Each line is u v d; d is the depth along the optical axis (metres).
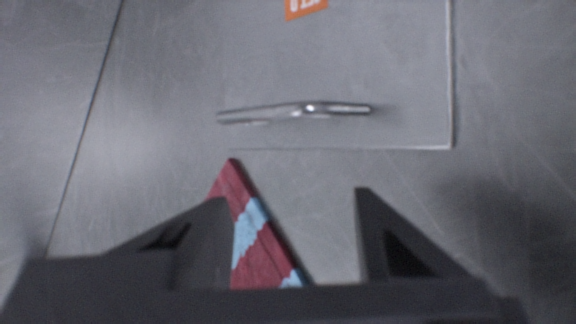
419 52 0.148
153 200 0.319
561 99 0.120
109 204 0.387
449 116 0.142
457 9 0.141
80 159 0.441
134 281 0.080
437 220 0.150
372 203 0.121
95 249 0.421
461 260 0.144
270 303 0.074
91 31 0.346
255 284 0.224
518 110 0.128
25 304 0.079
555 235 0.123
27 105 0.373
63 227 0.501
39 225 0.514
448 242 0.147
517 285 0.131
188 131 0.275
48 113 0.390
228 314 0.073
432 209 0.151
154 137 0.312
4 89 0.351
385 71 0.159
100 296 0.078
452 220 0.146
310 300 0.073
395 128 0.157
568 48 0.118
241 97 0.226
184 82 0.275
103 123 0.387
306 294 0.074
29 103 0.373
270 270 0.214
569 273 0.121
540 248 0.126
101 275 0.082
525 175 0.128
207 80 0.255
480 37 0.136
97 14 0.337
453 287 0.072
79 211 0.453
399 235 0.111
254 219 0.222
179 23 0.276
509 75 0.130
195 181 0.272
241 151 0.233
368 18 0.163
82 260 0.085
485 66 0.135
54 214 0.511
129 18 0.332
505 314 0.093
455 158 0.144
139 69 0.324
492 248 0.136
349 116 0.160
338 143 0.177
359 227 0.116
